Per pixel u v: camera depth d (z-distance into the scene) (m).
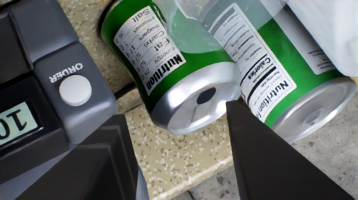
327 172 0.593
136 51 0.448
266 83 0.499
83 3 0.453
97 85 0.377
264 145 0.081
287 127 0.518
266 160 0.078
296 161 0.076
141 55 0.446
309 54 0.497
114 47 0.465
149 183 0.578
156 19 0.445
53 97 0.375
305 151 0.602
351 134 0.606
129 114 0.606
